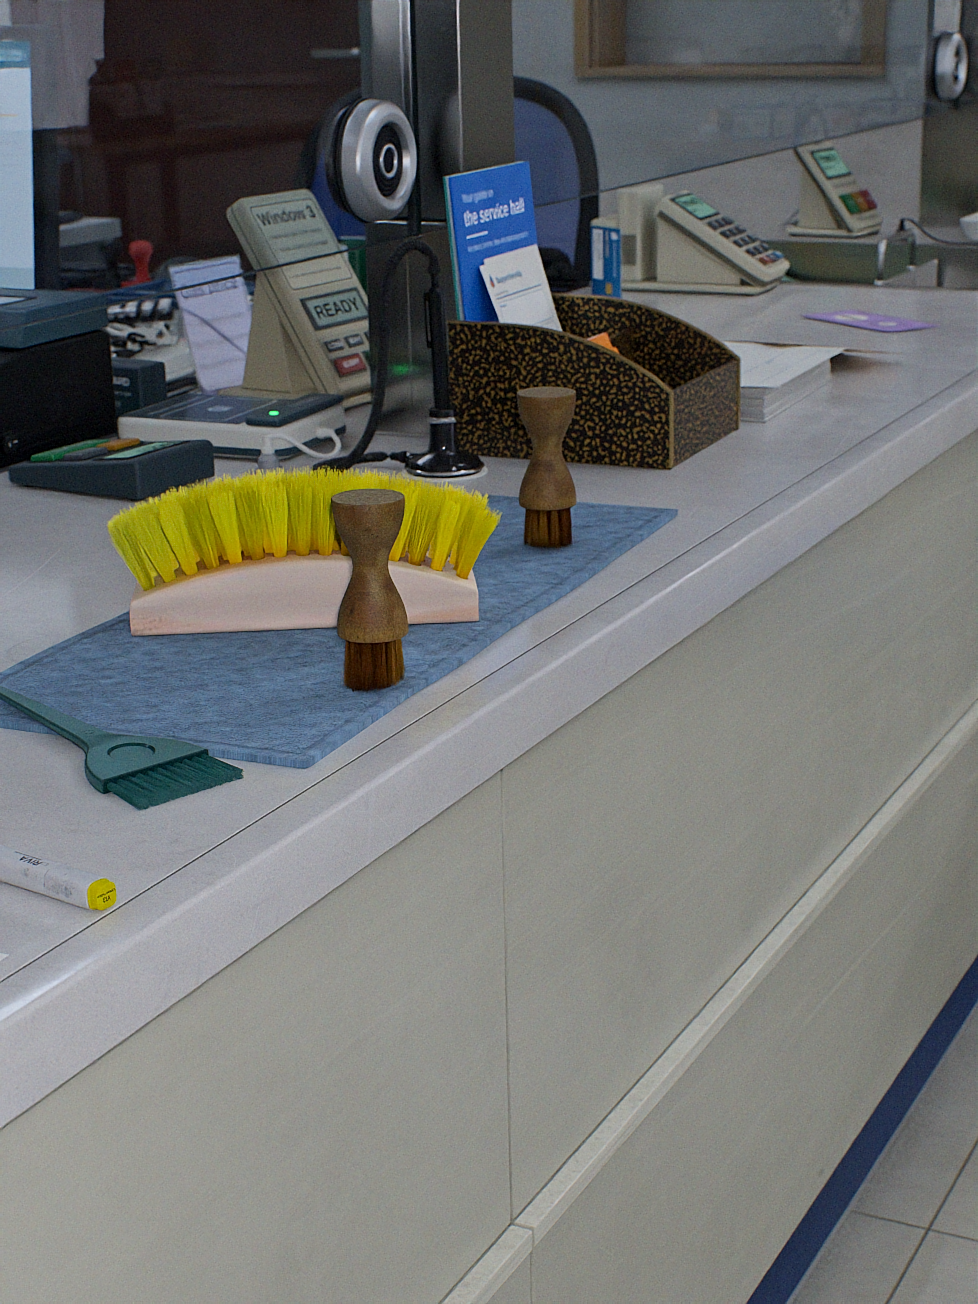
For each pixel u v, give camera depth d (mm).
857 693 1820
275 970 1016
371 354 1795
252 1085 1009
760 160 4452
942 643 2054
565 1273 1350
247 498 1233
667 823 1455
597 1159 1373
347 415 1896
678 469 1659
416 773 1064
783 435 1771
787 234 3128
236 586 1243
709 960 1563
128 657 1211
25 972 836
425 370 1776
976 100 3099
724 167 4491
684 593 1361
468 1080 1221
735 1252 1656
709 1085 1555
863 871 1853
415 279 1757
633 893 1414
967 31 3077
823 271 3019
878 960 1930
